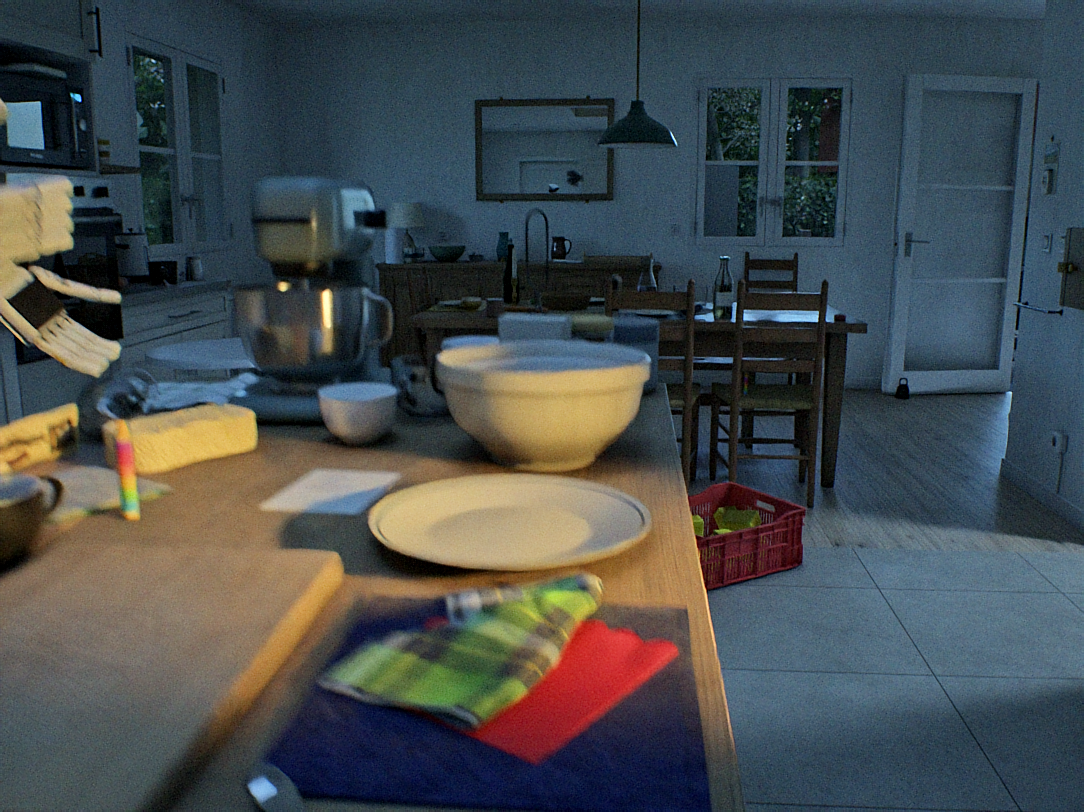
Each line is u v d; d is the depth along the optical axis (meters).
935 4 5.639
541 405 1.026
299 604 0.667
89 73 3.229
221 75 5.607
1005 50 6.027
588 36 6.256
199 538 0.865
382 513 0.877
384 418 1.203
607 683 0.587
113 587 0.693
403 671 0.593
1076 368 3.672
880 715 2.271
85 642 0.602
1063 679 2.432
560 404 1.027
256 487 1.028
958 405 5.995
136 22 4.604
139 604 0.663
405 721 0.546
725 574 3.073
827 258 6.412
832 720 2.252
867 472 4.435
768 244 6.429
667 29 6.201
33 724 0.503
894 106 6.167
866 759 2.085
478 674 0.584
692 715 0.553
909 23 6.050
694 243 6.475
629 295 3.745
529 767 0.501
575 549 0.823
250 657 0.585
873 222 6.334
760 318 4.105
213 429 1.149
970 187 6.082
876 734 2.187
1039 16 5.891
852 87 6.167
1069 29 3.735
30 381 2.924
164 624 0.631
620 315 4.212
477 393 1.046
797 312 4.410
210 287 4.160
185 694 0.538
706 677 0.607
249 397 1.352
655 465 1.121
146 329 3.661
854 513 3.826
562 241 6.407
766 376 6.606
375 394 1.270
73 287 1.281
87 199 3.173
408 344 6.319
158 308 3.737
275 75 6.460
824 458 4.166
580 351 1.251
